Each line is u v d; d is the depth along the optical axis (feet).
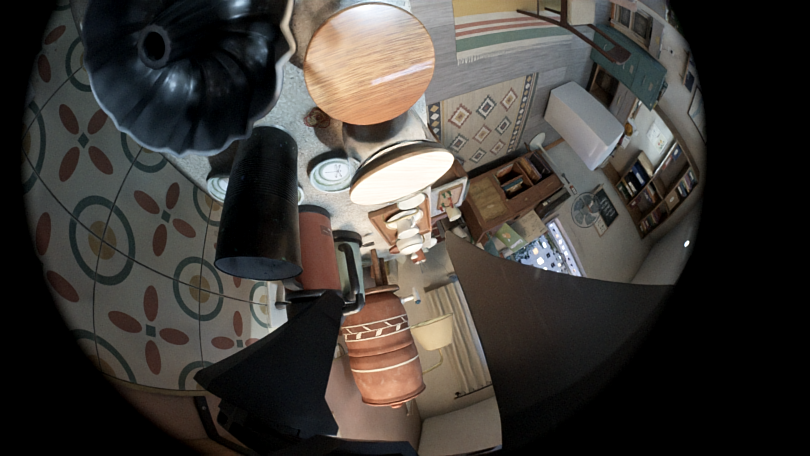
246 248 0.534
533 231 5.104
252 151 0.822
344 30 0.390
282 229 0.653
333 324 0.260
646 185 2.715
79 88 0.276
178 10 0.352
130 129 0.460
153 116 0.576
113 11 0.225
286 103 0.920
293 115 0.974
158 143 0.559
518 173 6.391
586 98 4.285
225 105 0.752
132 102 0.486
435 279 6.049
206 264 0.953
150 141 0.539
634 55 1.990
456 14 3.233
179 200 0.943
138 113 0.503
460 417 2.011
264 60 0.704
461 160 6.624
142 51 0.316
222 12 0.516
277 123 0.983
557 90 4.968
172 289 0.626
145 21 0.403
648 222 2.380
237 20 0.578
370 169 0.678
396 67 0.476
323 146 1.155
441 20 3.317
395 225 2.009
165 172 0.889
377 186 0.725
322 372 0.186
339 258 1.759
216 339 0.688
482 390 2.807
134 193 0.624
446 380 3.535
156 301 0.489
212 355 0.580
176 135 0.613
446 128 5.397
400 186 0.807
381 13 0.377
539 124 6.327
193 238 0.944
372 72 0.475
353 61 0.446
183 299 0.658
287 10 0.397
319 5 0.651
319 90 0.479
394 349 1.578
